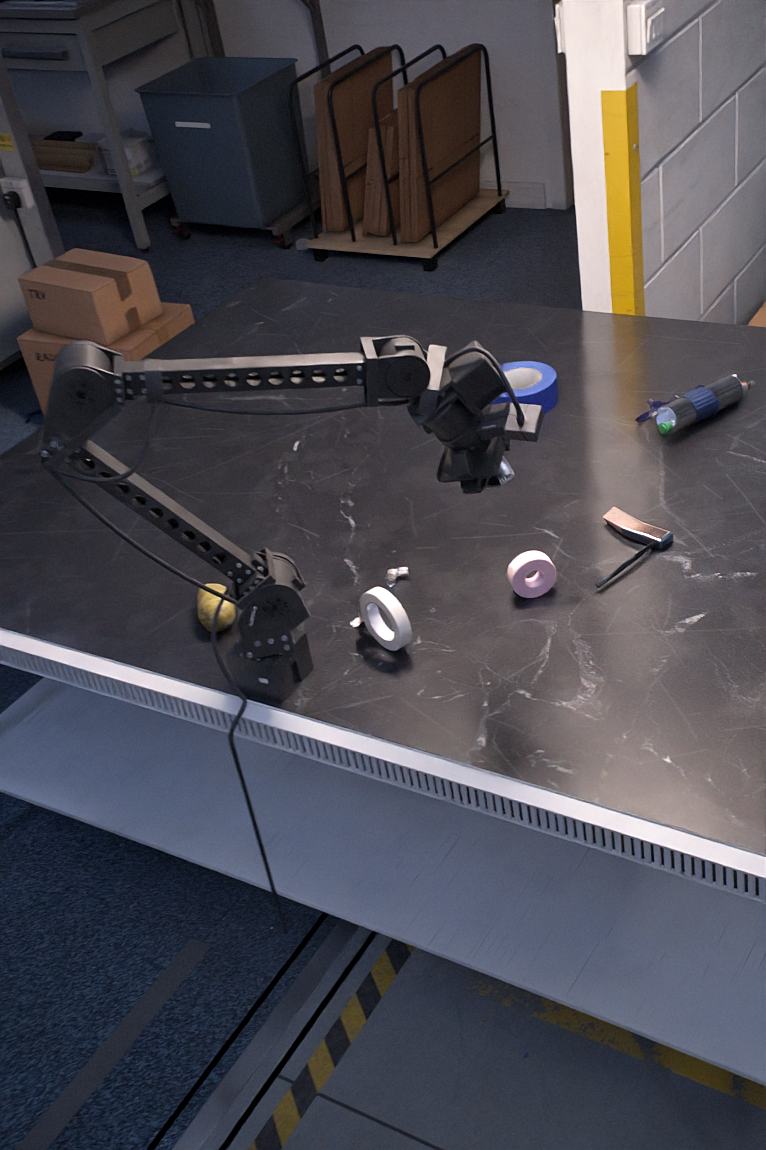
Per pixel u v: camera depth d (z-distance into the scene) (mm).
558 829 1712
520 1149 2119
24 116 6472
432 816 2392
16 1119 2300
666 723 1787
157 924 2594
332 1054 2302
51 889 2711
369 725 1869
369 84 5076
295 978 2441
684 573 2051
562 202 5272
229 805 2491
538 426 1747
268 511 2376
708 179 3188
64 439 1688
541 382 2516
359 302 3060
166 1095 2289
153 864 2724
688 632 1935
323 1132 2190
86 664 2088
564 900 2197
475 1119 2169
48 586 2279
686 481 2258
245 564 1852
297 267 5215
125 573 2278
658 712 1807
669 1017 1997
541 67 5034
